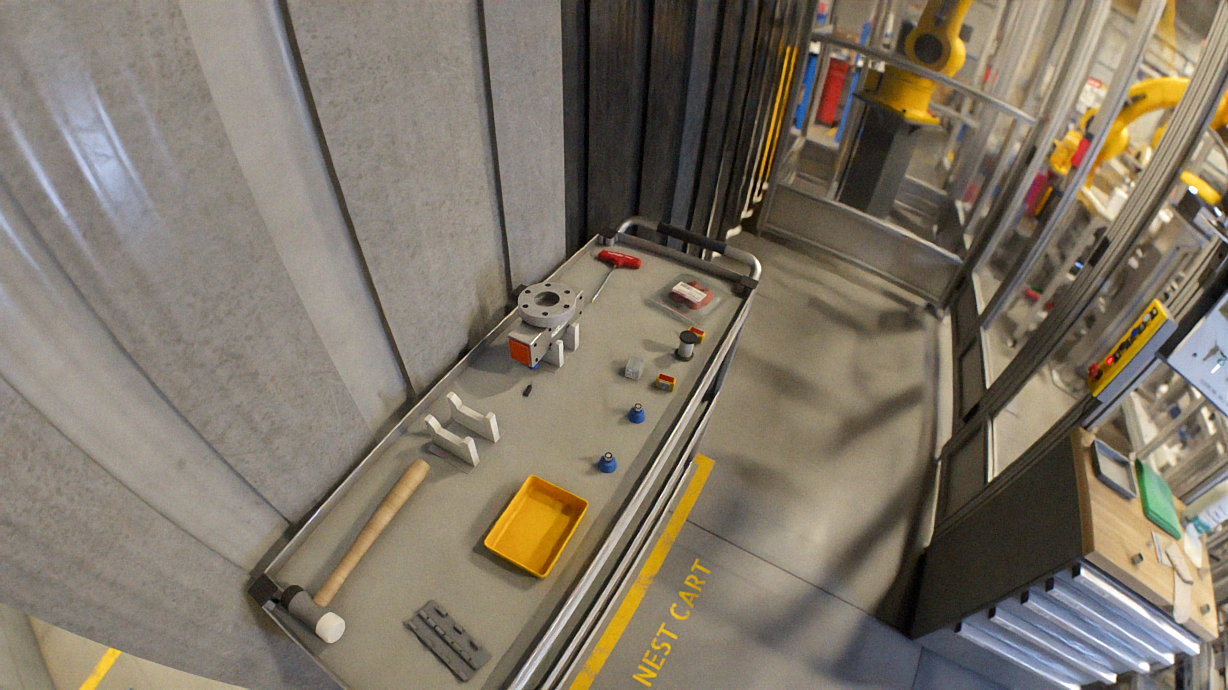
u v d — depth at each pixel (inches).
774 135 103.37
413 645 22.84
